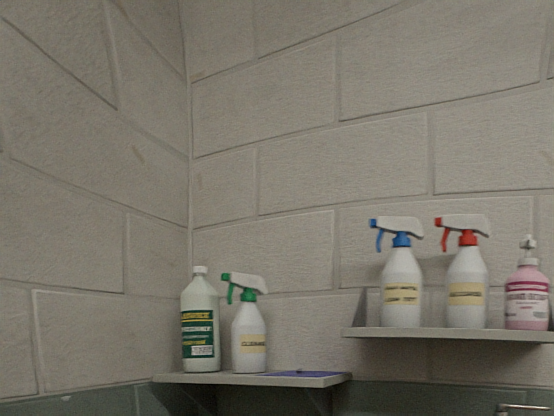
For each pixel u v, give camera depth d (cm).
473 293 56.3
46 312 53.2
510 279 53.6
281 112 69.1
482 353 67.2
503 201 59.6
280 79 67.6
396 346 72.5
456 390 70.4
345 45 62.0
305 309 77.3
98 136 57.1
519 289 52.4
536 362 64.1
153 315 76.2
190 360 74.2
